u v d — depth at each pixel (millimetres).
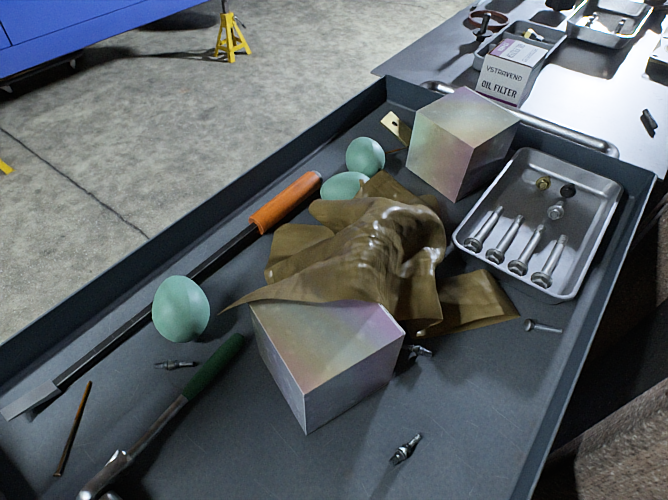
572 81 848
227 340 449
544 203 619
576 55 925
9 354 419
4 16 1658
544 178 626
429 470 386
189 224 539
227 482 377
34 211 1787
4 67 1765
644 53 937
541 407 425
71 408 417
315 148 696
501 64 724
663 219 637
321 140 700
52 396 419
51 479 376
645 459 349
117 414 414
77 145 2094
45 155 2038
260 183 620
